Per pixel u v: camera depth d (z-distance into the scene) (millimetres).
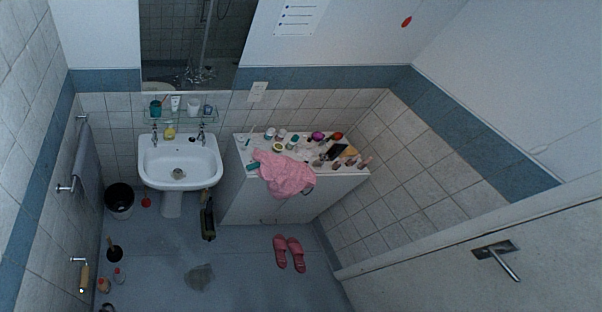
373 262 1517
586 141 780
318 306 1718
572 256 812
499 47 968
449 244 1142
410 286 1322
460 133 1091
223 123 1614
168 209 2049
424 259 1252
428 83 1212
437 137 1178
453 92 1116
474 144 1045
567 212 821
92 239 1721
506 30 948
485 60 1009
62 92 1168
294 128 1670
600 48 753
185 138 1634
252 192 1575
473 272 1062
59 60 1136
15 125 749
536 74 877
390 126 1406
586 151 780
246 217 1897
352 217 1681
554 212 850
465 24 1070
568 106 812
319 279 1828
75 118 1353
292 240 1989
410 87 1295
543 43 861
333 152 1439
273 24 1116
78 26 1102
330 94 1443
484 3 1009
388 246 1432
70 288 1231
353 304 1696
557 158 836
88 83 1340
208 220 2121
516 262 937
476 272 1053
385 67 1306
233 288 1790
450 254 1143
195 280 1822
